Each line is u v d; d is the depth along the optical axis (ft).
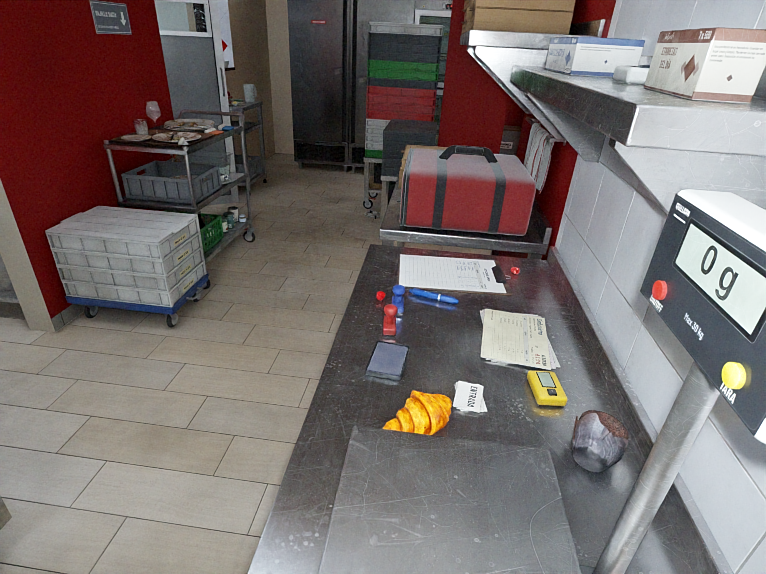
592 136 3.784
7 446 5.779
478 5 4.648
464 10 6.047
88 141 8.269
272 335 8.179
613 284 3.305
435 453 2.151
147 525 4.946
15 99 6.758
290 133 20.299
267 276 10.158
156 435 6.046
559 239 4.747
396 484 1.991
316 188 16.212
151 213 8.261
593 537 2.087
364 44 15.911
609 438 2.329
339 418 2.665
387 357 3.141
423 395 2.607
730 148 1.433
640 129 1.439
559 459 2.475
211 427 6.214
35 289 7.555
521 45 4.178
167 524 4.967
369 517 1.847
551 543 1.786
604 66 2.766
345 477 2.010
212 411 6.476
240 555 4.710
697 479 2.147
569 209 4.512
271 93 19.589
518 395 2.915
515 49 4.506
